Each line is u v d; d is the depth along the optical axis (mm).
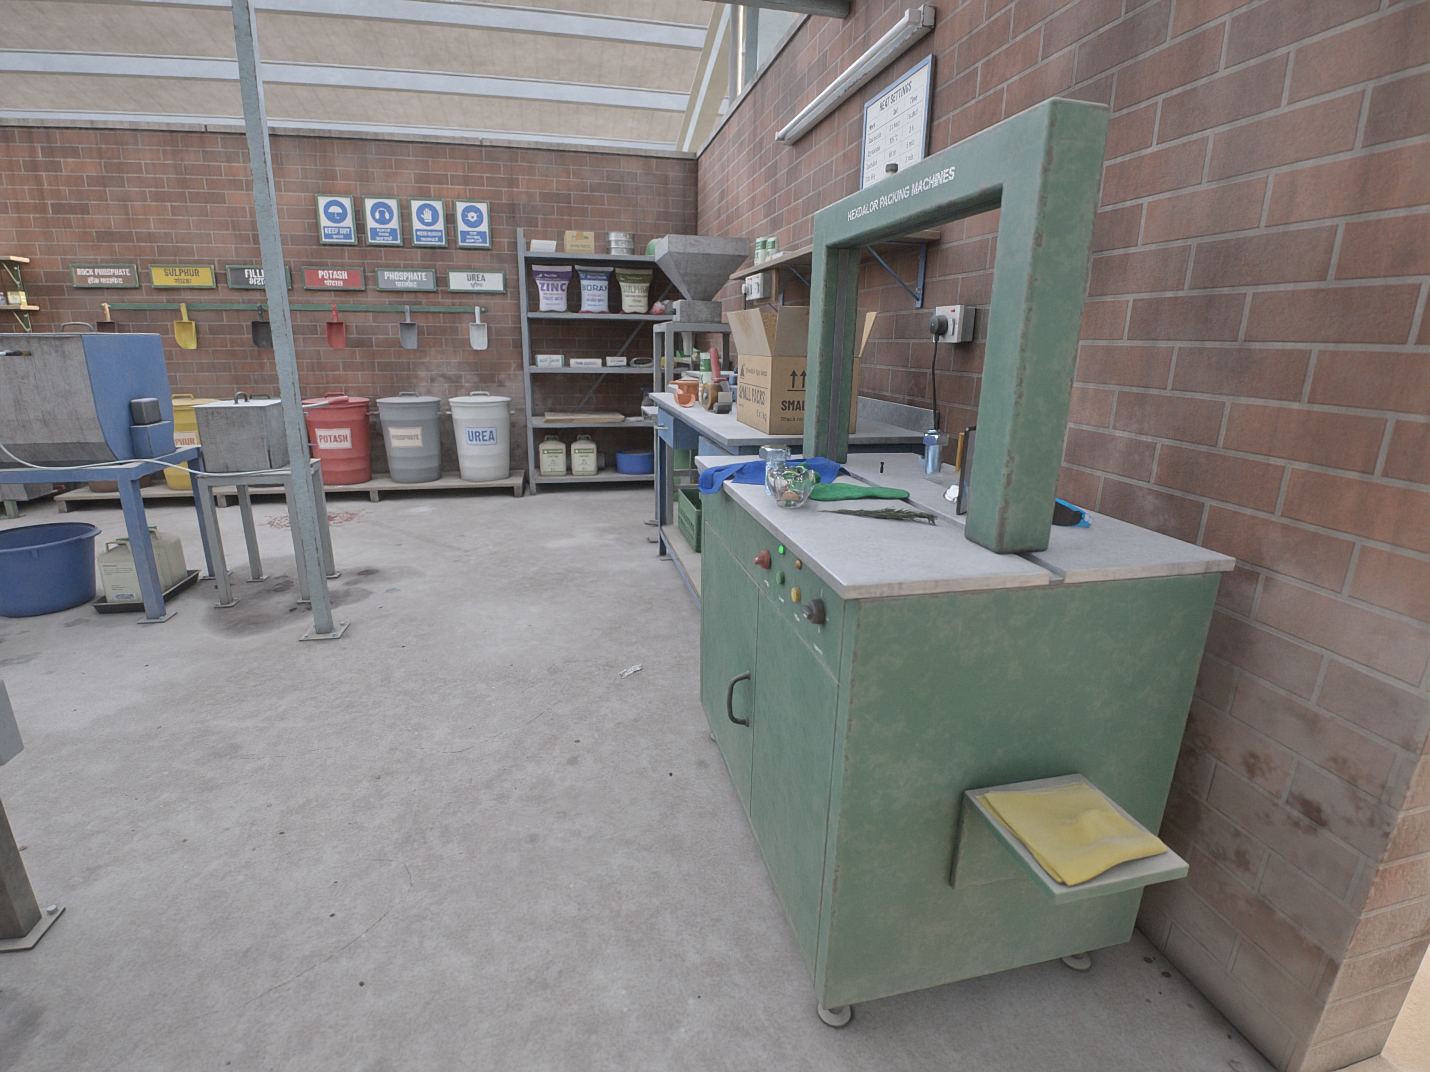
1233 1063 1025
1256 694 1044
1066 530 1104
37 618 2610
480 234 4750
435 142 4547
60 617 2626
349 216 4542
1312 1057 979
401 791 1665
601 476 4992
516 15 6973
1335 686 928
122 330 4432
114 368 2507
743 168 3773
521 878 1402
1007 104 1561
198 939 1224
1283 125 956
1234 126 1030
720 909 1335
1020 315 887
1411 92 797
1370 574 879
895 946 1028
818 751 1008
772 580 1200
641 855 1475
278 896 1332
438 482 4744
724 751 1649
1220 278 1072
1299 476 967
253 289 4543
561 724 1979
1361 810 896
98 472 2437
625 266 5021
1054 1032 1088
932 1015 1119
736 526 1437
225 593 2769
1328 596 934
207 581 3061
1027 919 1078
